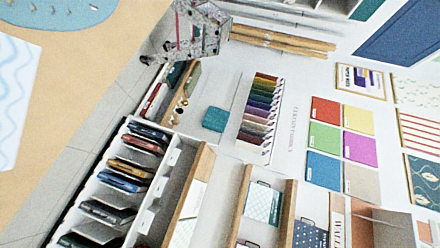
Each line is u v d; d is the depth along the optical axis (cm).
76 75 23.3
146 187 139.4
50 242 105.1
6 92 16.8
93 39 24.1
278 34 209.9
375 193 149.4
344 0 151.6
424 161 162.6
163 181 128.7
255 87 181.8
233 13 202.4
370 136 175.2
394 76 208.2
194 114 186.7
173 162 134.1
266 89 178.7
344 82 204.1
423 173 157.6
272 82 176.2
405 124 179.7
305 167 162.0
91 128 119.3
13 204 20.5
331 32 186.0
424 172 158.0
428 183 153.6
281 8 183.9
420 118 182.5
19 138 19.1
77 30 21.4
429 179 155.2
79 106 25.1
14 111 17.9
